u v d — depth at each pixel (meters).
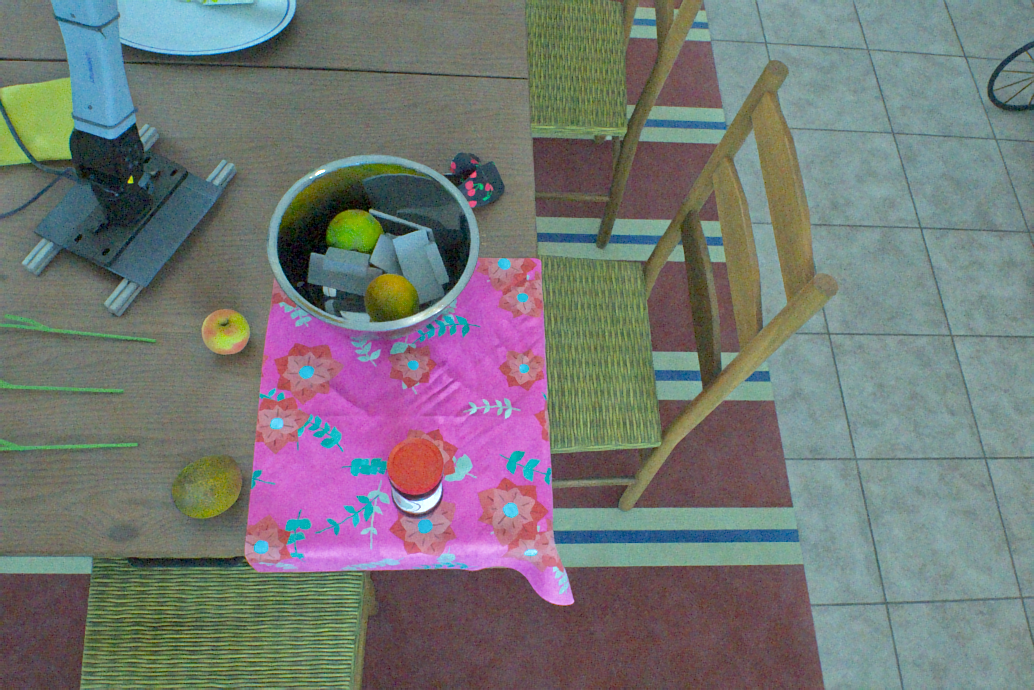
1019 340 2.183
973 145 2.471
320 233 1.196
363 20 1.422
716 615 1.793
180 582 1.278
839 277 2.214
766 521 1.895
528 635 1.738
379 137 1.317
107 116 1.026
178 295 1.164
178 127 1.288
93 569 1.275
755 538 1.876
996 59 2.649
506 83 1.391
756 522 1.892
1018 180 2.429
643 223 2.225
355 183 1.177
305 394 1.117
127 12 1.374
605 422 1.461
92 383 1.096
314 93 1.343
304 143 1.298
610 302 1.569
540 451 1.111
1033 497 1.990
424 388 1.137
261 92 1.333
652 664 1.737
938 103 2.533
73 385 1.093
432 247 1.150
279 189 1.256
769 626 1.794
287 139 1.298
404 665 1.690
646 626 1.769
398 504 1.031
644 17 2.561
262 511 1.044
